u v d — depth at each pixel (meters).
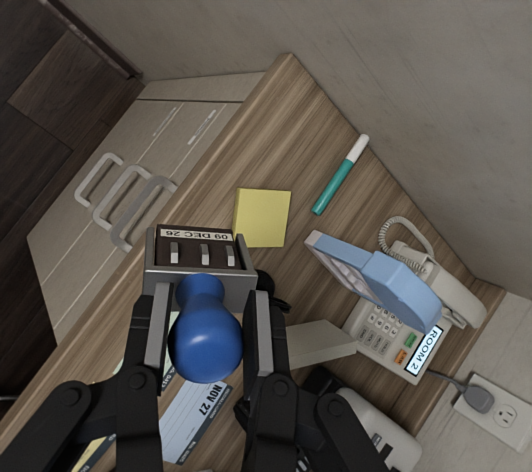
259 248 0.614
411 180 0.686
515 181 0.514
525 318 0.804
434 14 0.375
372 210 0.703
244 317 0.191
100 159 0.868
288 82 0.575
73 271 0.730
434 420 0.809
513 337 0.799
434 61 0.425
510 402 0.723
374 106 0.564
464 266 0.860
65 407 0.133
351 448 0.143
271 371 0.158
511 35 0.346
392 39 0.435
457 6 0.354
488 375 0.792
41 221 1.063
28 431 0.127
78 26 1.074
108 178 0.895
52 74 1.103
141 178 0.765
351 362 0.765
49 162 1.147
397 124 0.568
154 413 0.137
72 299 0.666
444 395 0.822
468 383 0.780
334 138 0.633
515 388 0.753
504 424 0.710
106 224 0.725
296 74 0.578
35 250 0.954
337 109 0.624
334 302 0.710
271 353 0.162
